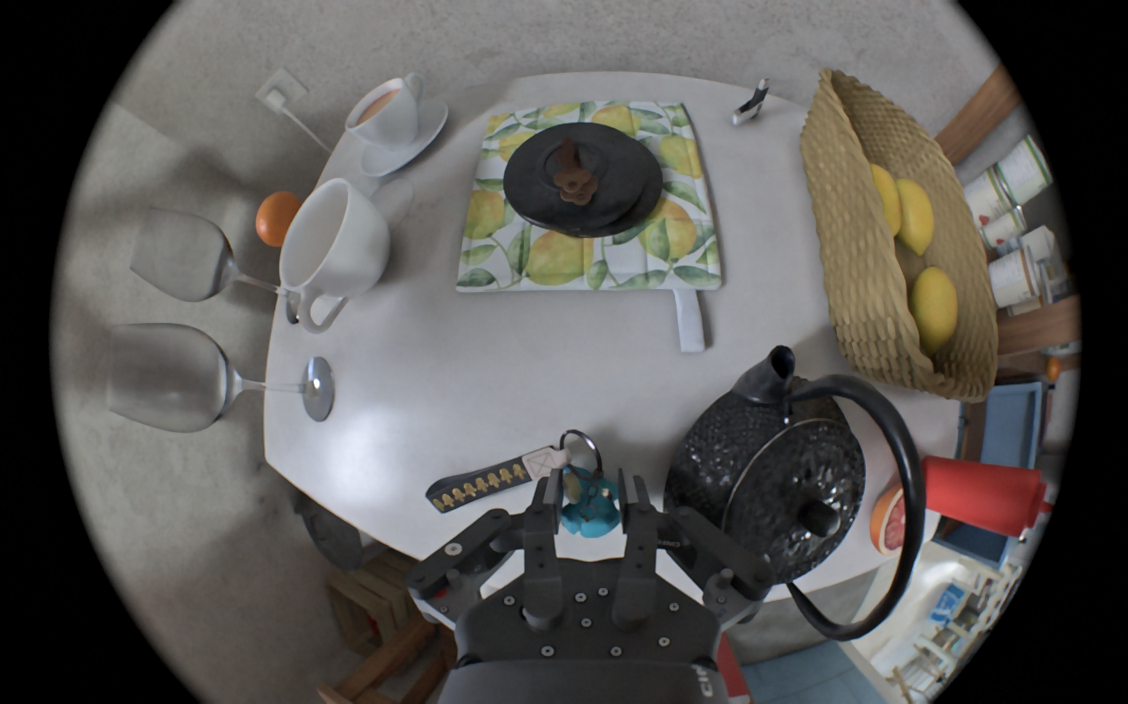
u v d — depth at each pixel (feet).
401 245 0.788
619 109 0.717
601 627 0.190
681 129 0.683
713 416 0.456
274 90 0.647
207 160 0.852
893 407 0.167
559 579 0.238
